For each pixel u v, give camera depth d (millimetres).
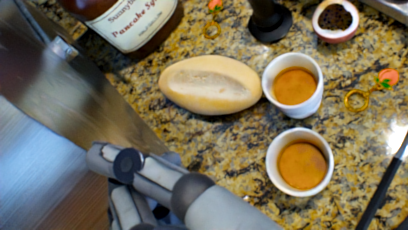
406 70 376
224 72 388
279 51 436
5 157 167
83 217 205
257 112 409
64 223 197
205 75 398
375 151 349
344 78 394
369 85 382
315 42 426
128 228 136
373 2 394
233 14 485
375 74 385
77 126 208
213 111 395
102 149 161
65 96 239
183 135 426
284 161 341
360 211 329
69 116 212
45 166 178
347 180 345
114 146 165
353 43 410
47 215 188
